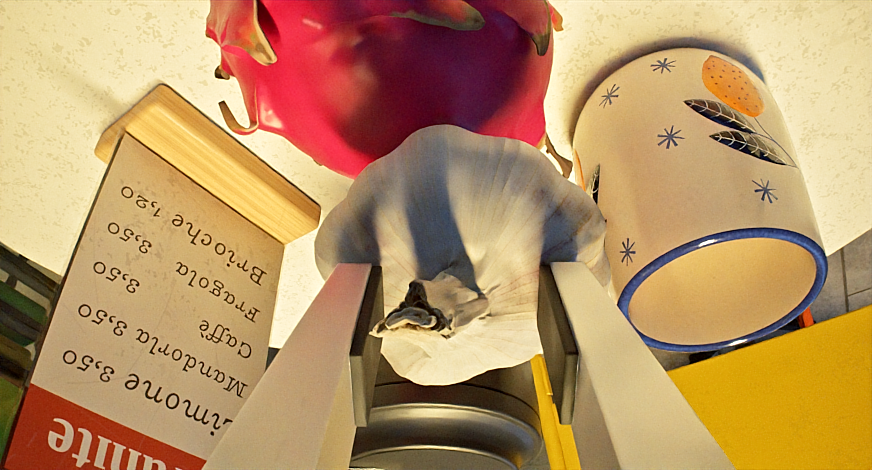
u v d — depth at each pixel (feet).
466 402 0.739
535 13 0.586
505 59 0.580
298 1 0.536
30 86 0.894
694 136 0.732
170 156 0.943
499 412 0.752
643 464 0.234
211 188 0.995
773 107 0.789
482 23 0.535
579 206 0.441
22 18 0.805
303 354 0.313
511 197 0.411
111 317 0.775
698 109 0.750
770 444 1.925
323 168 1.030
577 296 0.369
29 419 0.638
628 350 0.312
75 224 1.132
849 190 1.064
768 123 0.754
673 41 0.849
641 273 0.710
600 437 0.268
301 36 0.542
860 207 1.098
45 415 0.655
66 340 0.712
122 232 0.836
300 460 0.240
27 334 3.151
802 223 0.677
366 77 0.548
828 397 1.871
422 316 0.316
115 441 0.714
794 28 0.825
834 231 1.149
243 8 0.539
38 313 3.221
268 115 0.605
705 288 0.892
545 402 2.322
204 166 0.959
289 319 1.361
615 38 0.848
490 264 0.406
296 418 0.265
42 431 0.645
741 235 0.659
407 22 0.535
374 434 0.751
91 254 0.784
